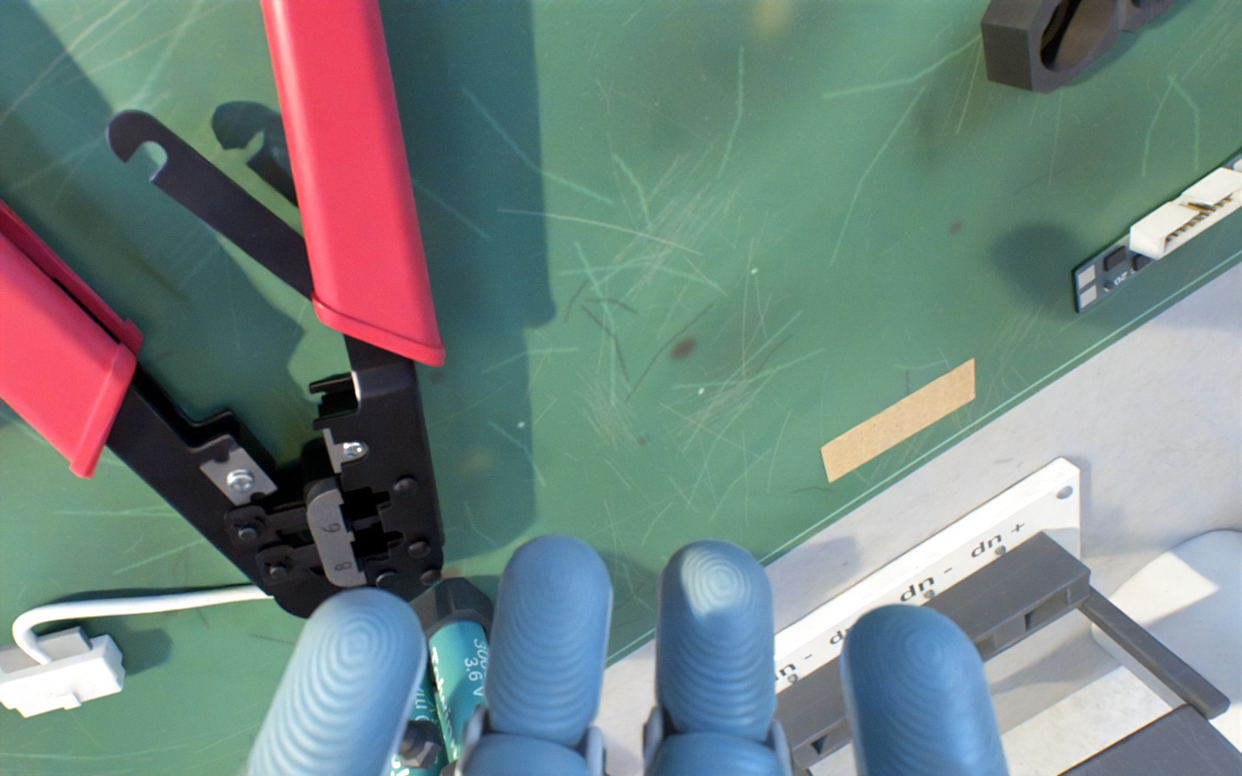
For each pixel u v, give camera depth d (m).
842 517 0.270
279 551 0.172
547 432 0.200
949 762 0.067
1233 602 0.362
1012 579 0.302
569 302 0.177
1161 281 0.244
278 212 0.144
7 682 0.184
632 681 0.300
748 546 0.263
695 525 0.246
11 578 0.176
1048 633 0.409
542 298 0.174
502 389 0.187
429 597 0.222
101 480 0.167
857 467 0.254
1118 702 0.473
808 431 0.234
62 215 0.132
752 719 0.076
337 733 0.058
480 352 0.178
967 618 0.302
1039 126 0.189
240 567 0.175
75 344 0.128
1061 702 0.489
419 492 0.174
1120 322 0.250
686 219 0.173
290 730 0.058
